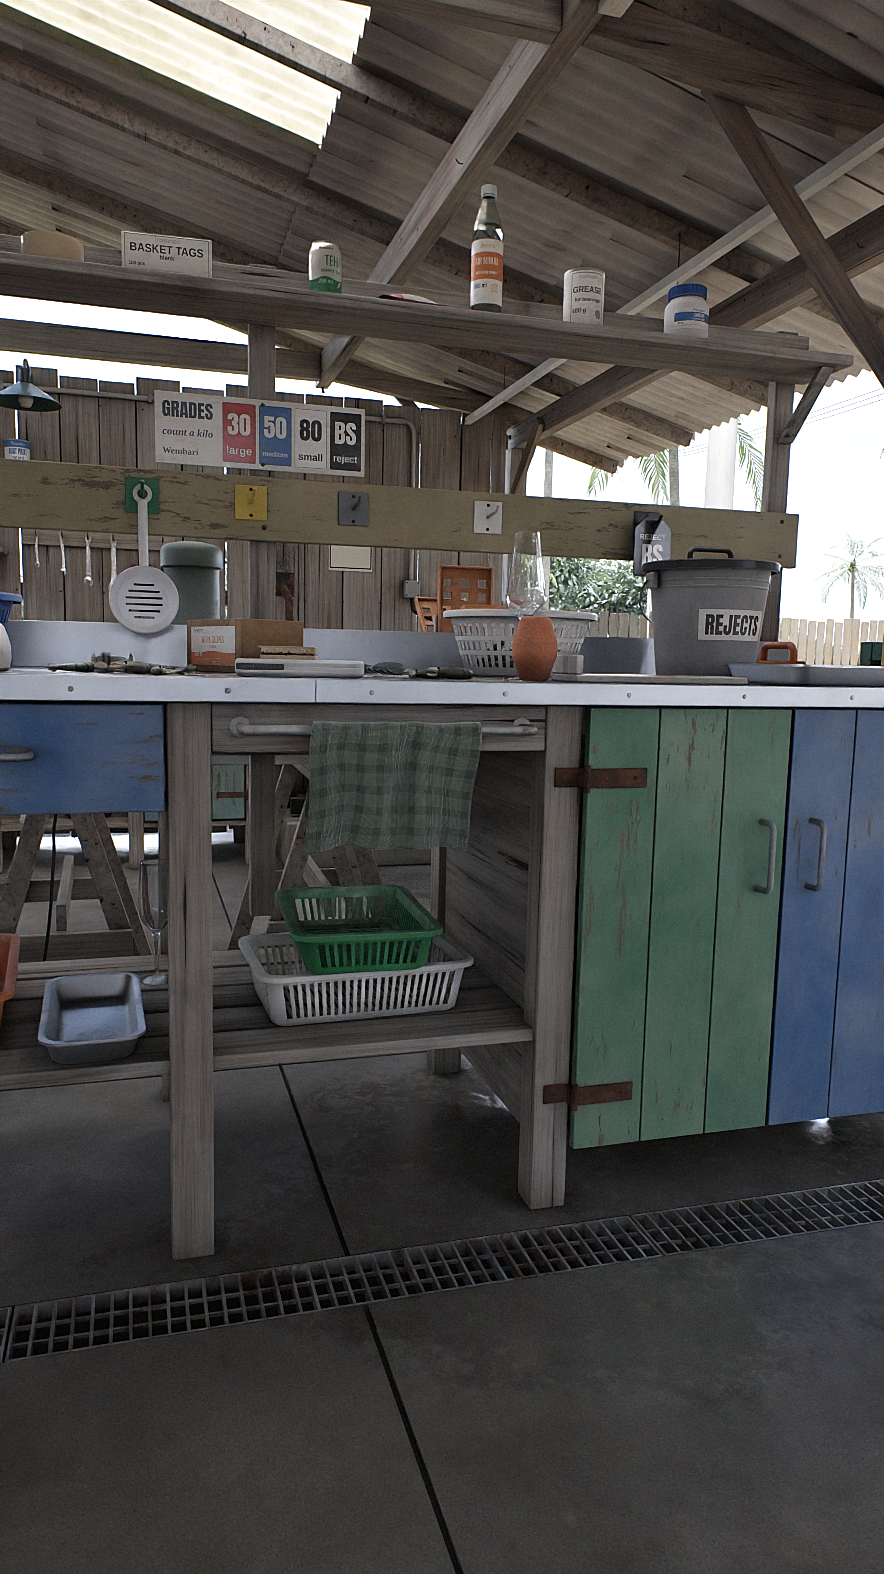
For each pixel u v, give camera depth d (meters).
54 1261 1.505
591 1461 1.152
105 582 4.593
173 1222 1.503
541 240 3.410
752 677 1.803
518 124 2.477
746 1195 1.732
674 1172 1.804
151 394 4.521
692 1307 1.429
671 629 1.985
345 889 1.899
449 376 4.918
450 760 1.466
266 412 1.981
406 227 3.293
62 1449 1.154
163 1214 1.635
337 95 2.934
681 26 2.174
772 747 1.663
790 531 2.317
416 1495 1.100
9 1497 1.088
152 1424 1.193
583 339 2.001
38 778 1.354
